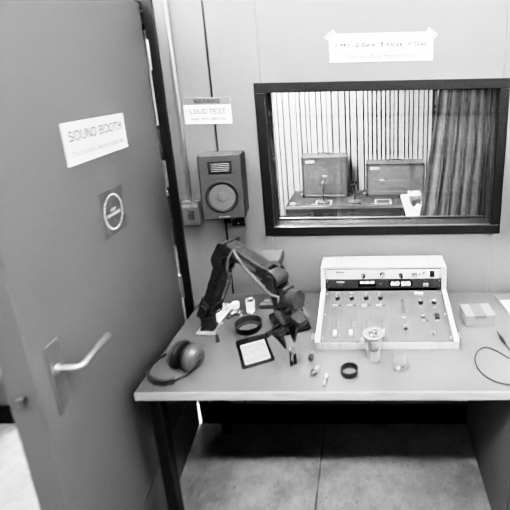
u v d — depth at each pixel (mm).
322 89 1692
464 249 1874
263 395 1330
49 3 1076
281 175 4952
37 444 1008
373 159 4818
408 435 2050
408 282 1755
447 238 1862
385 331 1561
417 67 1671
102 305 1268
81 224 1176
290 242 1883
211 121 1742
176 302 1885
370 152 4840
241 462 1925
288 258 1904
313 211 4374
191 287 1954
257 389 1341
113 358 1319
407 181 4621
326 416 2118
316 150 4845
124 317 1401
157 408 1393
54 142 1073
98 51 1306
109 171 1342
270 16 1632
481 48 1647
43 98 1037
